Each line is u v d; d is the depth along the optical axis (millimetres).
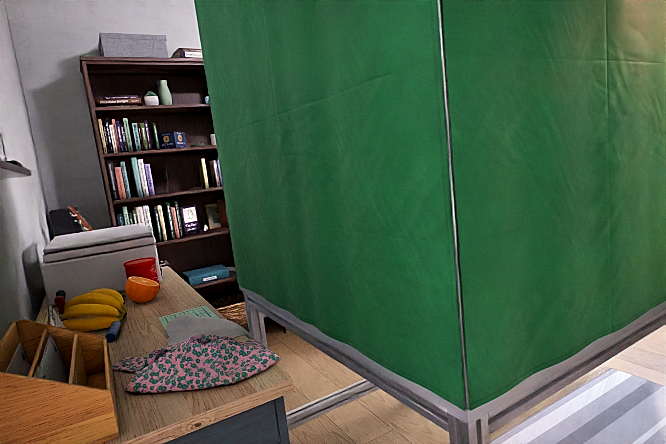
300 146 955
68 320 1165
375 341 831
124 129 2618
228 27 1201
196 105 2788
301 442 1853
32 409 598
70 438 624
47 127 2655
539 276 723
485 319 654
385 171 714
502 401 702
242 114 1221
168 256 3042
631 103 829
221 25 1248
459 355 646
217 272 2967
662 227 942
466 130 604
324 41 812
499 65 632
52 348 786
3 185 1333
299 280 1080
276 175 1097
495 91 630
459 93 593
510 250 676
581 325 794
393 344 780
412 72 629
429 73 602
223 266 3089
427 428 1850
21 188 1706
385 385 863
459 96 593
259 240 1280
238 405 728
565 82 714
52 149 2676
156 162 2956
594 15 750
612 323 850
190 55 2737
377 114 705
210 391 763
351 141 783
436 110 603
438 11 574
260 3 1000
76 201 2761
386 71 672
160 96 2767
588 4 739
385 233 742
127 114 2783
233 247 1519
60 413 615
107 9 2768
